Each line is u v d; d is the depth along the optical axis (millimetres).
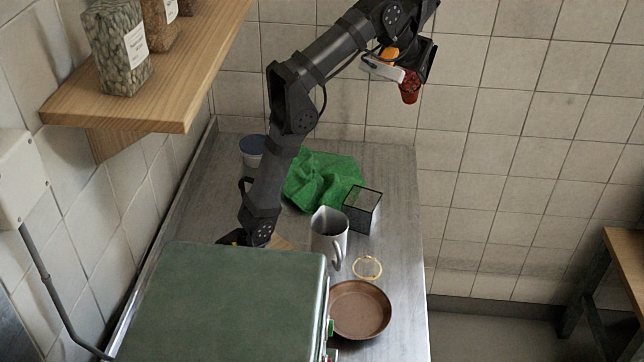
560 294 2005
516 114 1532
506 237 1843
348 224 1164
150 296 721
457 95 1510
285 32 1436
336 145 1562
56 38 781
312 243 1186
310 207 1348
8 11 671
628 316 2045
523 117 1536
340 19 983
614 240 1681
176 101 757
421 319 1102
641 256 1631
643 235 1701
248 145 1454
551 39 1385
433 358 1969
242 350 662
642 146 1562
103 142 872
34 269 770
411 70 1140
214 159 1496
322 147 1553
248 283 742
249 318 698
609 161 1605
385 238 1277
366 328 1076
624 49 1381
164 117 725
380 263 1216
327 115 1592
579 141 1570
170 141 1295
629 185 1657
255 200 1089
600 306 2028
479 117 1549
